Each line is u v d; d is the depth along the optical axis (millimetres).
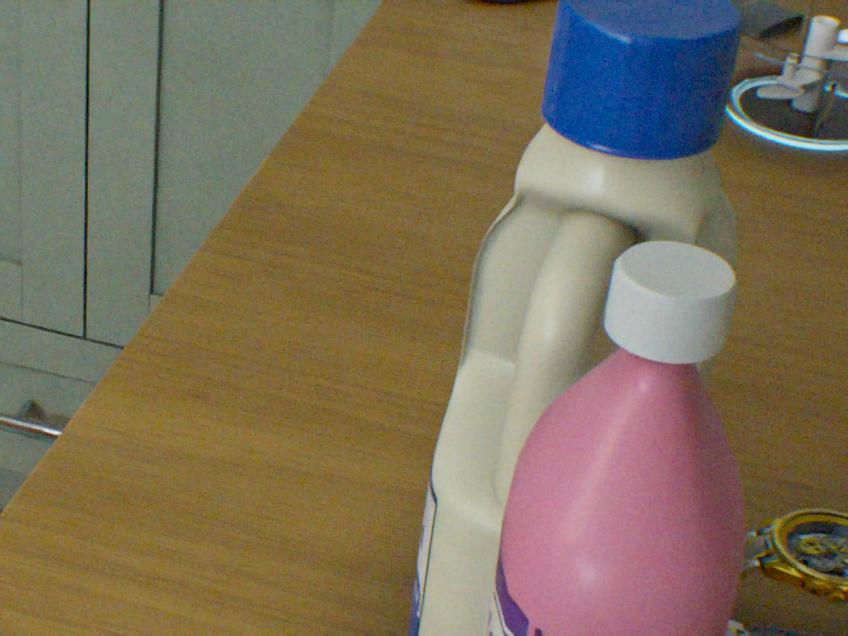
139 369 862
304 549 760
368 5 1682
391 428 833
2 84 1865
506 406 650
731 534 482
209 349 879
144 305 1936
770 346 907
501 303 647
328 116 1092
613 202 592
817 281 961
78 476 792
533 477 495
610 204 593
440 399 854
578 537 474
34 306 1985
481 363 661
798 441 841
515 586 492
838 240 999
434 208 1005
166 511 776
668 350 464
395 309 917
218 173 1834
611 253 594
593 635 476
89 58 1816
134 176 1859
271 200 1003
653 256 473
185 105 1807
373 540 767
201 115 1807
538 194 610
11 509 772
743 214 1017
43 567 742
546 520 482
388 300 924
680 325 459
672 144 582
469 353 664
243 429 827
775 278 962
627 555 469
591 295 586
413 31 1200
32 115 1862
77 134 1856
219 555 754
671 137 580
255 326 898
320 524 774
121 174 1863
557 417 504
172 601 729
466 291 935
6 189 1929
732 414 856
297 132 1072
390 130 1081
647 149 582
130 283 1927
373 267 950
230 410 839
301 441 822
